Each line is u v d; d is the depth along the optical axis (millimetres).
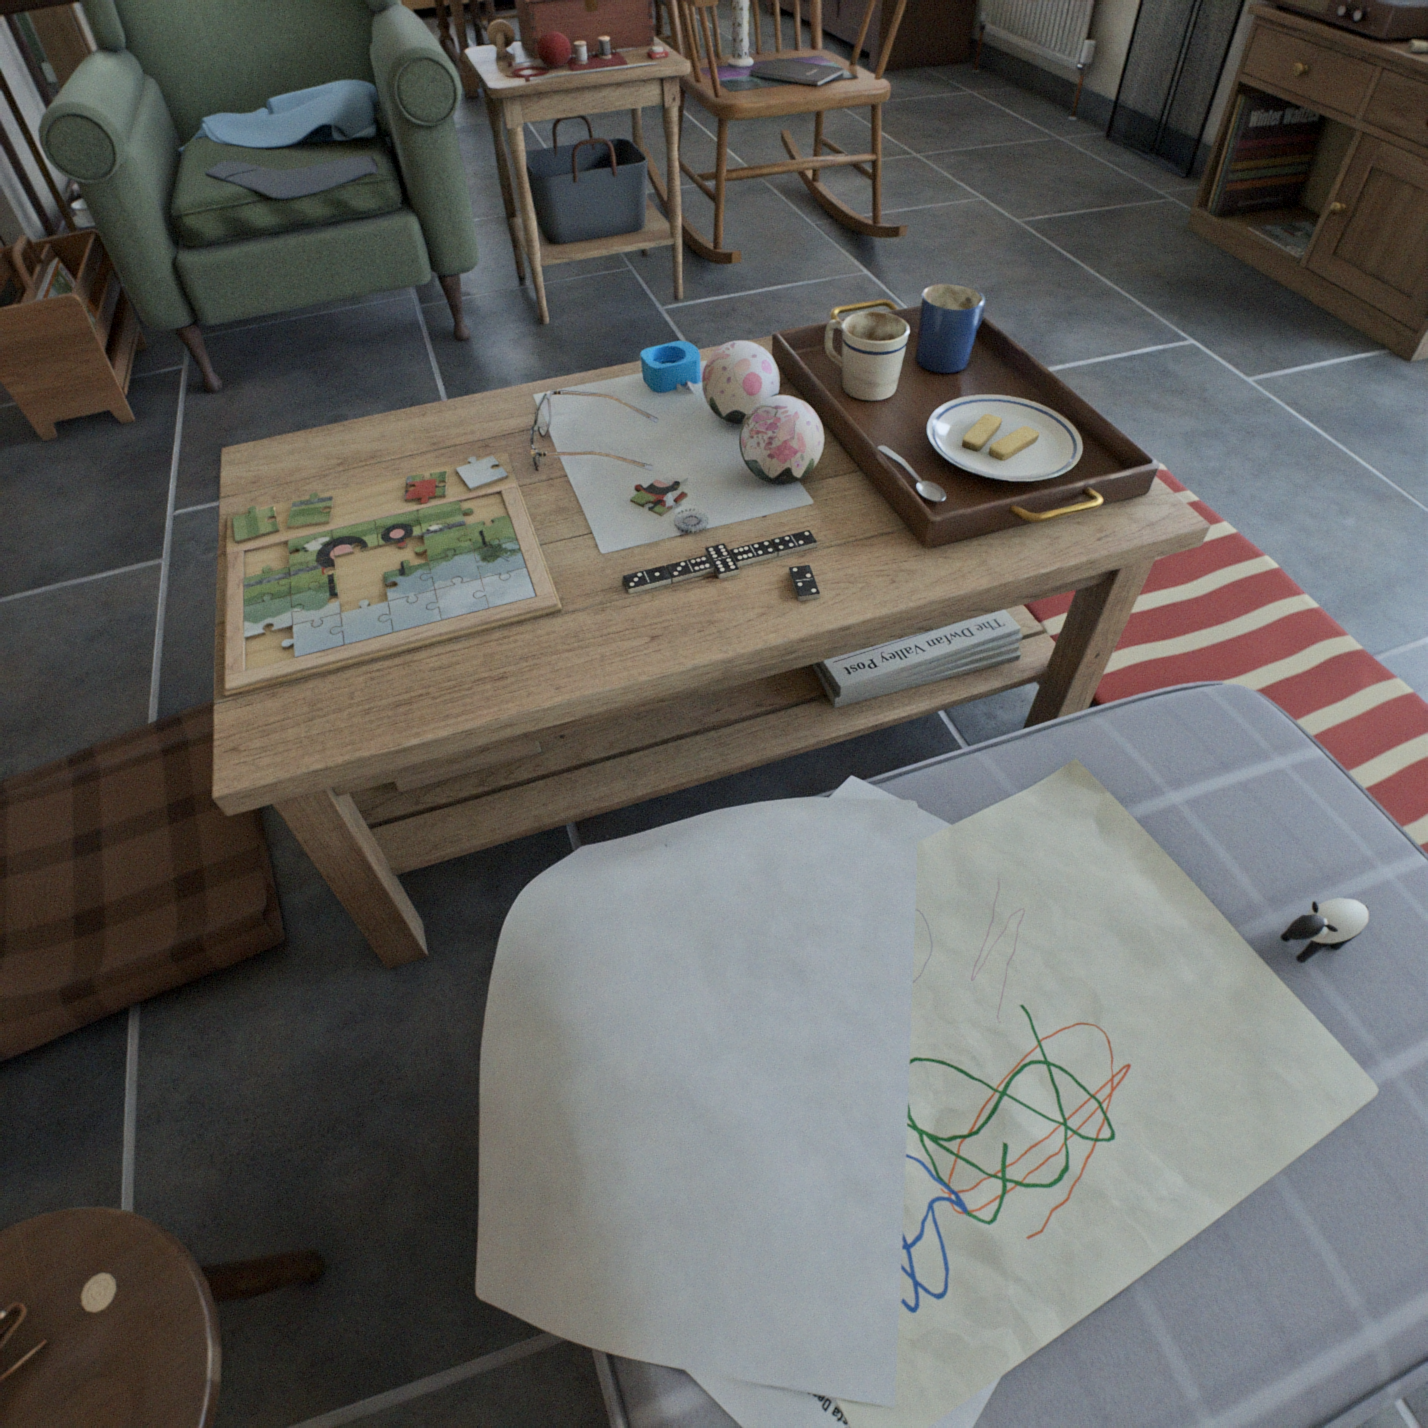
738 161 3090
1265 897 719
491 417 1190
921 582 960
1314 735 1375
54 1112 1037
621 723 1221
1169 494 1058
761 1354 531
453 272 2105
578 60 1950
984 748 865
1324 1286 544
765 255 2561
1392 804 1287
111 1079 1064
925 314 1185
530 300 2399
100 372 1949
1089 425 1116
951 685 1256
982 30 3717
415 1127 1028
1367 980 672
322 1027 1108
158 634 1580
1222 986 672
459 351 2223
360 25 2195
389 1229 957
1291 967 681
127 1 2010
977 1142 605
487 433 1164
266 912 1195
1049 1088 628
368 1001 1130
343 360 2209
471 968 1158
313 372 2174
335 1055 1084
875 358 1131
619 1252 575
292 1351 881
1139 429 1949
